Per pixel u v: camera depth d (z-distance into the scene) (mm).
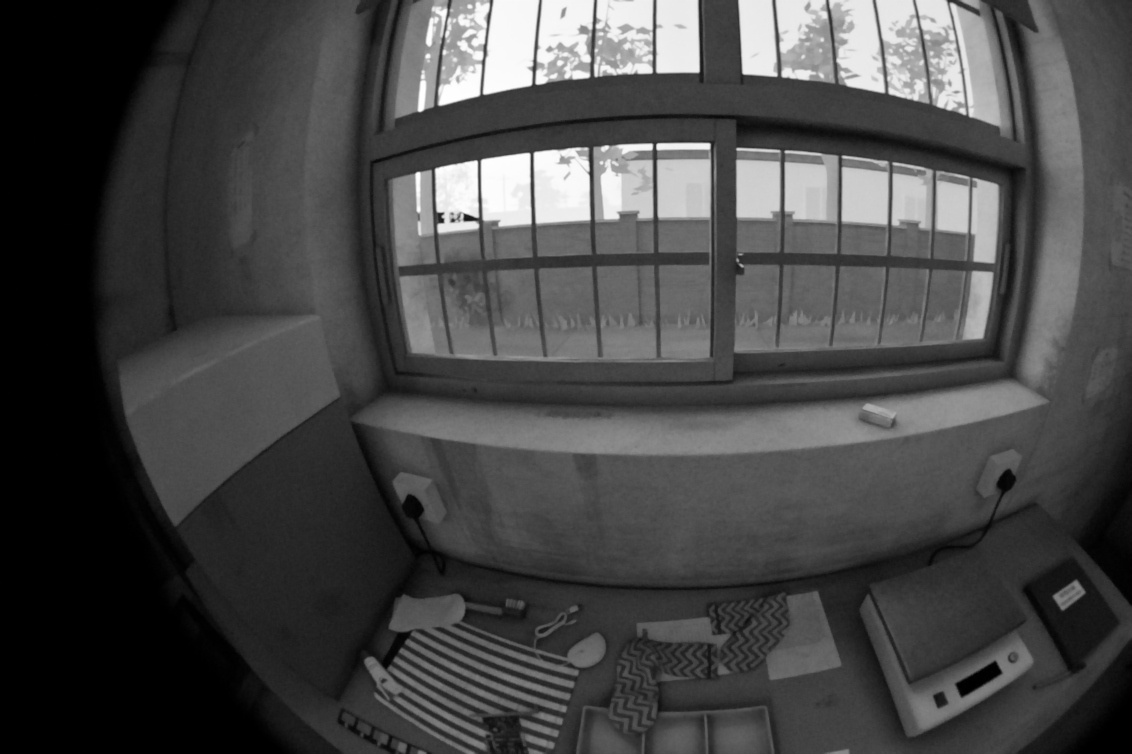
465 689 298
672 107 526
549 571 585
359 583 356
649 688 364
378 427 507
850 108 523
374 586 390
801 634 457
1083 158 381
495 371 644
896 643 327
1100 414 539
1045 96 434
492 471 519
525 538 560
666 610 532
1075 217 435
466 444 507
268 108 337
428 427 533
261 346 274
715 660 418
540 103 519
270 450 262
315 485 338
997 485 511
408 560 515
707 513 538
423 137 523
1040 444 540
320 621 224
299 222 408
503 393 647
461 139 540
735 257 595
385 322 619
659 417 613
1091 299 454
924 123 523
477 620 450
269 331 303
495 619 463
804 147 584
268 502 230
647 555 566
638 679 381
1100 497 668
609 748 251
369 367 596
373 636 322
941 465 531
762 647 436
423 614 418
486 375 646
